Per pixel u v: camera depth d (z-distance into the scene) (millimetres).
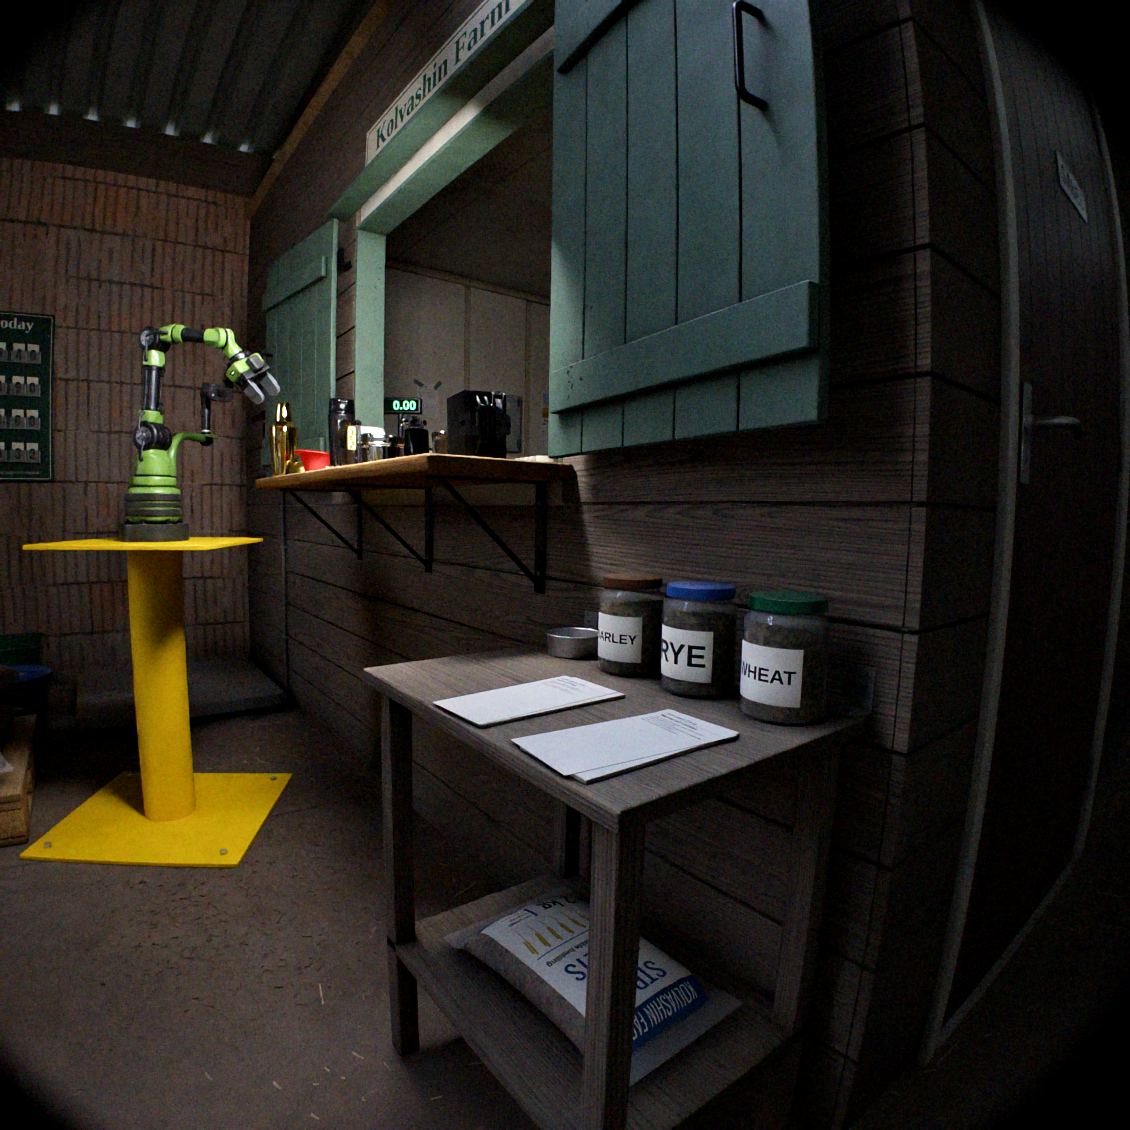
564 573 1206
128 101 2815
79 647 2995
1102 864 1433
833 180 741
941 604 728
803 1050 811
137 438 1602
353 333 2045
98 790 1851
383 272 2066
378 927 1292
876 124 688
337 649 2283
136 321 3021
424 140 1587
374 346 2072
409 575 1766
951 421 710
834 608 777
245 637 3474
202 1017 999
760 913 877
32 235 2699
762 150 675
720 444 906
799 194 637
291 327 2254
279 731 2466
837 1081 766
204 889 1387
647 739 635
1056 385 989
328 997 1078
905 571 704
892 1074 839
